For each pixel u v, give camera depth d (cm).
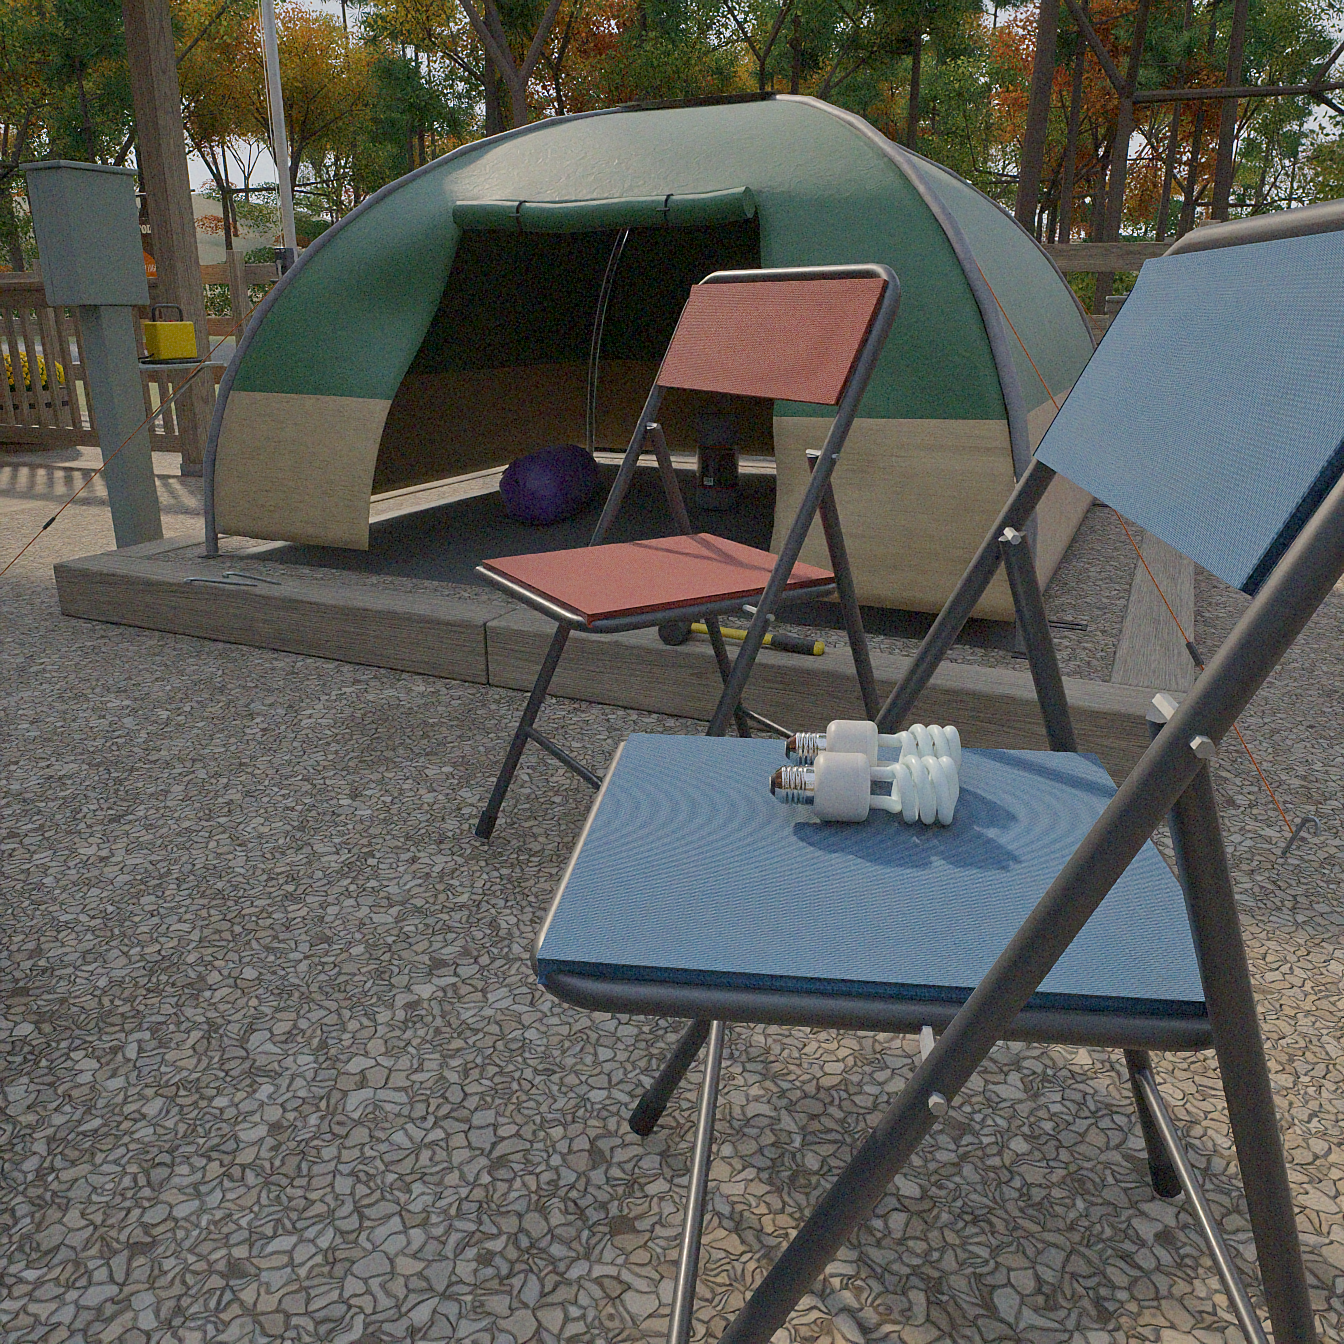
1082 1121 105.6
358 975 129.3
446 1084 111.0
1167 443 54.3
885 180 221.9
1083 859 43.8
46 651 252.7
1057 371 273.6
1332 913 142.0
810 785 68.7
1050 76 2038.7
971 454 203.2
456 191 267.6
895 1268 89.3
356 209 274.4
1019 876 63.2
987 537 81.8
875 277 123.4
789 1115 106.7
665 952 55.8
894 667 196.0
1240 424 47.3
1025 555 78.7
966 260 205.8
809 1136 104.0
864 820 70.3
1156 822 42.6
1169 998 51.9
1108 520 338.2
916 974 53.9
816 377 125.7
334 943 135.8
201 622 260.5
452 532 318.2
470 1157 101.3
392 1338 83.1
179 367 315.3
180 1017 121.3
